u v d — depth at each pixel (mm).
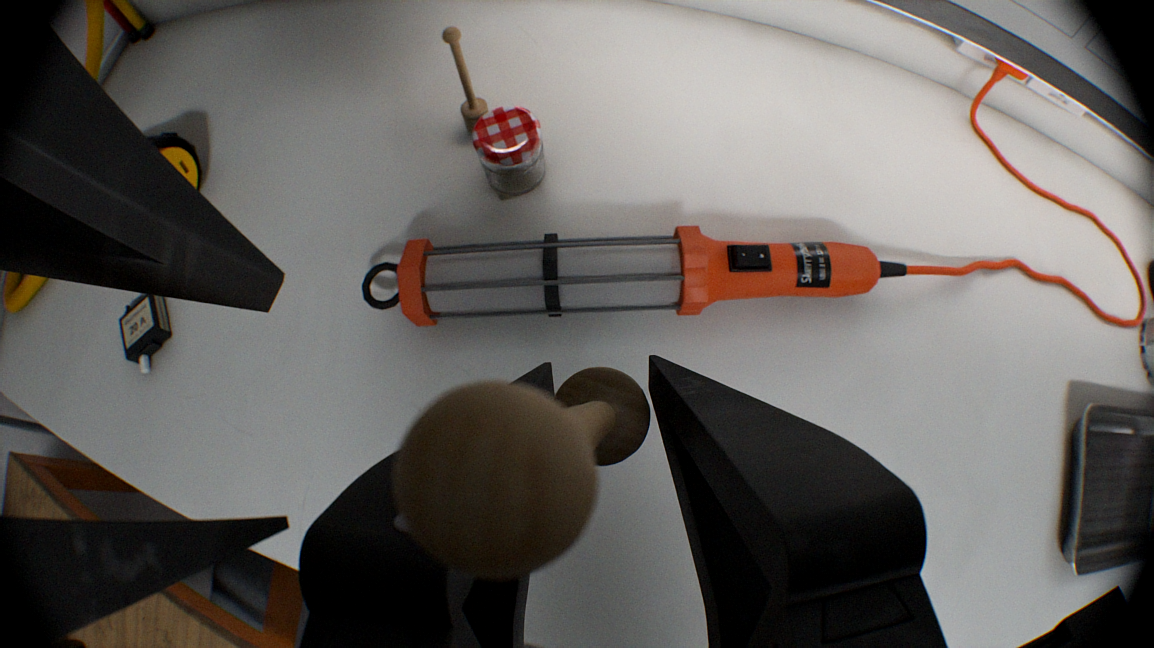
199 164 391
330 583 56
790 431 78
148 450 354
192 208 56
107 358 376
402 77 422
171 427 358
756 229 375
